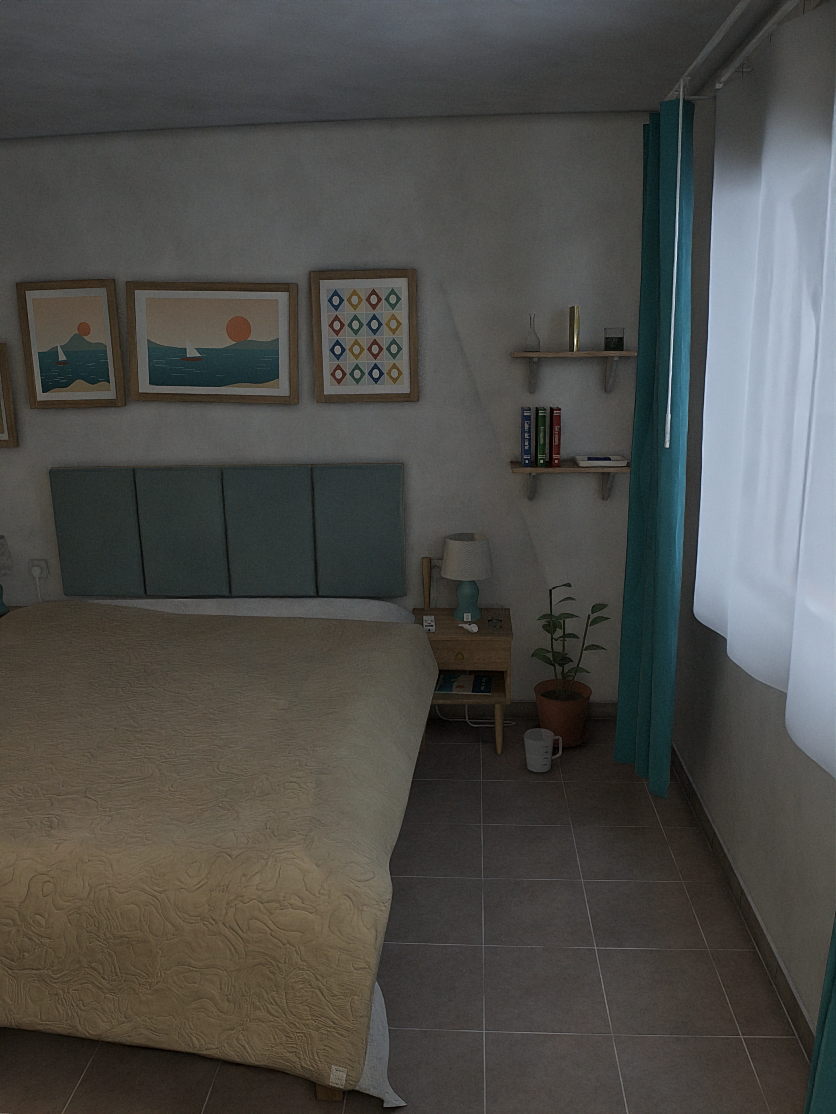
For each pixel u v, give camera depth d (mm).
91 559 3793
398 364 3528
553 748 3598
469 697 3497
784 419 1903
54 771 2238
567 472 3399
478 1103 1882
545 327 3477
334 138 3351
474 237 3409
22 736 2449
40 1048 2043
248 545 3727
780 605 1980
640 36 2442
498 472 3638
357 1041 1658
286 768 2203
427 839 2943
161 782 2176
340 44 2481
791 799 2141
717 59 2640
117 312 3555
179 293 3515
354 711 2547
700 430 3032
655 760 2771
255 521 3698
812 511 1650
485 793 3243
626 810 3099
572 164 3316
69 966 1772
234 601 3608
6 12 2146
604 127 3274
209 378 3594
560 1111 1855
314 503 3665
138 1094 1913
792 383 1869
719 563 2393
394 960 2350
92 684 2835
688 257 2460
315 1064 1659
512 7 2223
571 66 2711
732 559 2279
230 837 1880
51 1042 2063
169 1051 2038
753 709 2448
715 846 2791
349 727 2433
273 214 3439
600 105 3163
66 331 3585
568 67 2721
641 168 3302
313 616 3573
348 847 1851
